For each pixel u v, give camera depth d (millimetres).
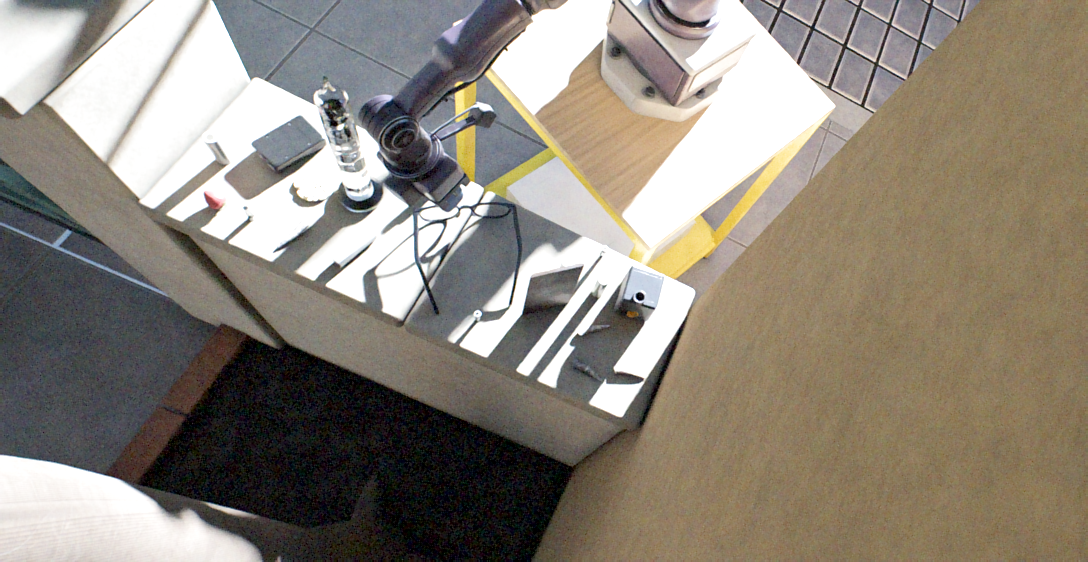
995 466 254
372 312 1004
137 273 1707
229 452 1579
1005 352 281
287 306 1309
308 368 1693
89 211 1101
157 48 859
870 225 510
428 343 1168
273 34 2044
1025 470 238
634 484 906
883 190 520
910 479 302
